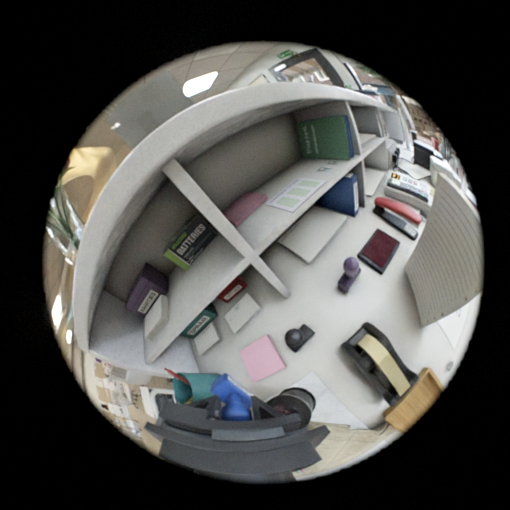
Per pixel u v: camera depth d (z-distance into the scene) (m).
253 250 0.168
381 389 0.080
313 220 0.342
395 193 0.238
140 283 0.182
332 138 0.176
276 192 0.225
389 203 0.207
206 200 0.108
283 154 0.262
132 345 0.157
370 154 0.324
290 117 0.204
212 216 0.119
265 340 0.239
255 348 0.238
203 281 0.183
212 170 0.211
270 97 0.061
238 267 0.168
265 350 0.227
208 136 0.087
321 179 0.188
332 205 0.335
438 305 0.067
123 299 0.209
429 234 0.085
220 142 0.185
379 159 0.306
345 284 0.207
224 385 0.097
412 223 0.166
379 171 0.324
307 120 0.190
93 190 0.701
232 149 0.205
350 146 0.170
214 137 0.110
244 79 0.816
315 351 0.195
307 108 0.160
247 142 0.209
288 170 0.266
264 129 0.204
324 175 0.191
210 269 0.190
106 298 0.159
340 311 0.213
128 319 0.193
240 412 0.061
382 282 0.194
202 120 0.056
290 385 0.175
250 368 0.216
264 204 0.219
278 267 0.334
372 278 0.209
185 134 0.057
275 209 0.195
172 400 0.755
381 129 0.182
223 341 0.288
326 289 0.249
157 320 0.170
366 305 0.192
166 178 0.131
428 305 0.093
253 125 0.189
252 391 0.192
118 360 0.098
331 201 0.326
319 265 0.284
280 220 0.174
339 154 0.192
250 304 0.302
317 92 0.063
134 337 0.177
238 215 0.218
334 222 0.305
